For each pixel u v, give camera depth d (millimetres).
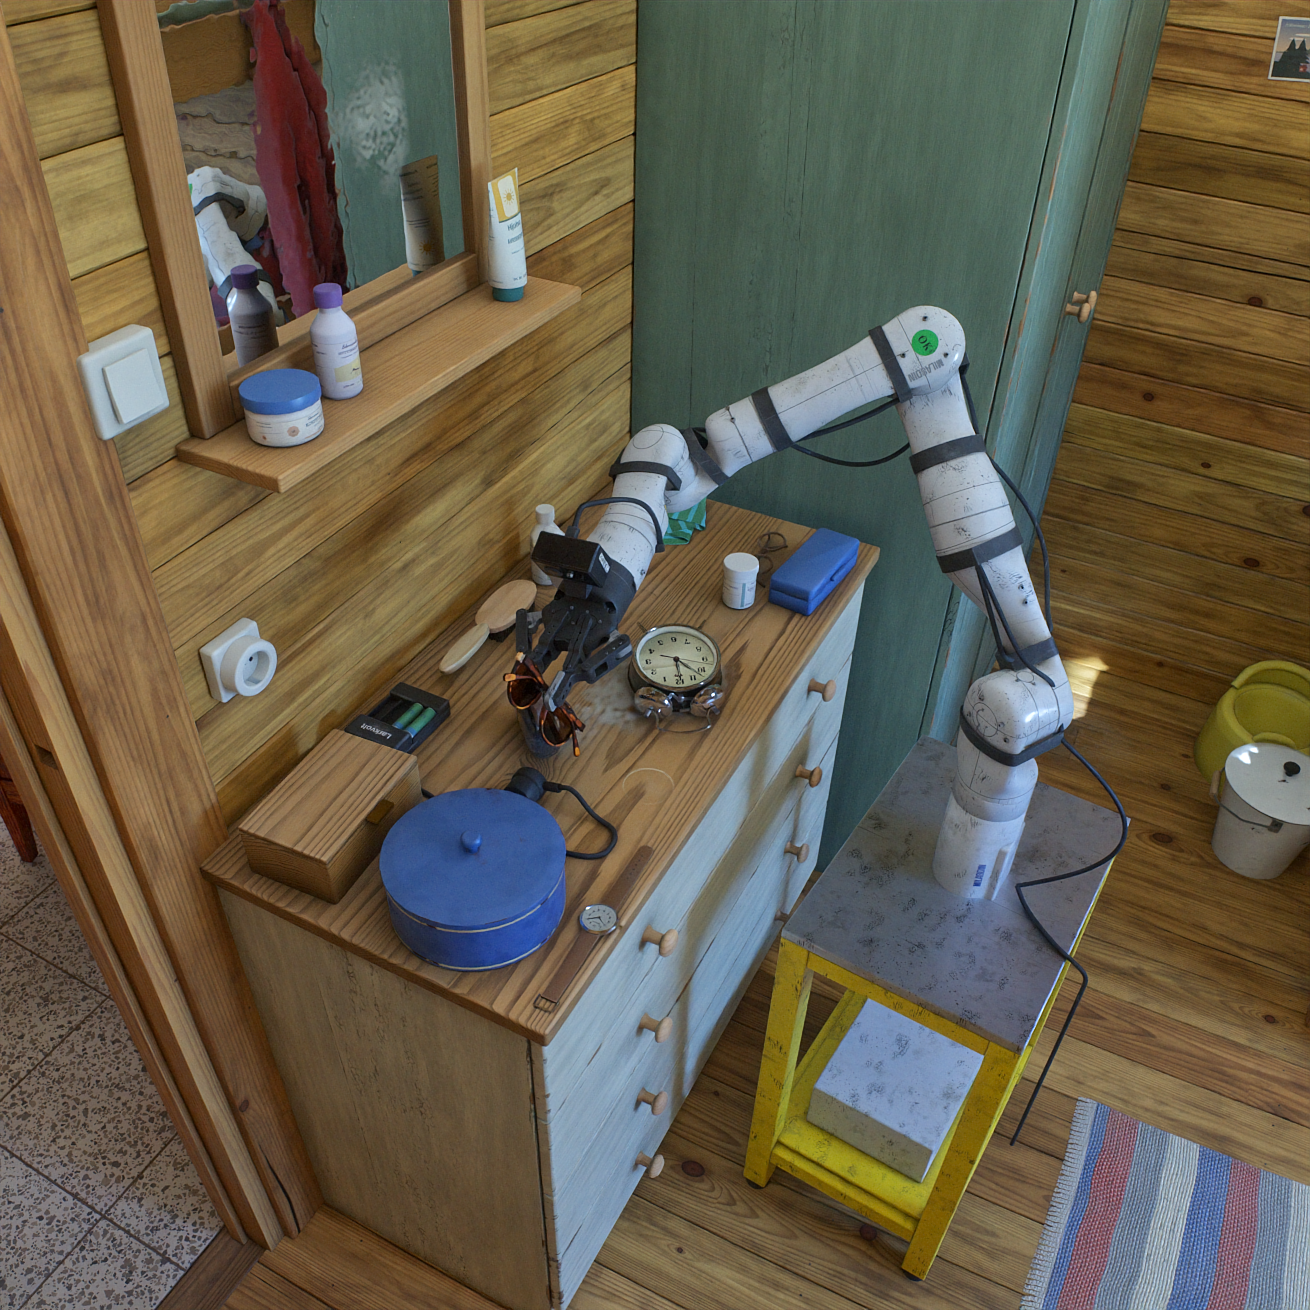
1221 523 2524
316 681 1386
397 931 1185
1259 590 2563
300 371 1088
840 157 1536
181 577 1133
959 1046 1745
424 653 1566
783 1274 1707
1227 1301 1669
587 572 1139
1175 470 2508
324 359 1119
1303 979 2144
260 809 1235
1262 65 2015
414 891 1142
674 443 1300
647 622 1632
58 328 899
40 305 878
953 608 1851
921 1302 1676
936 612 1868
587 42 1471
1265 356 2292
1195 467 2481
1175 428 2457
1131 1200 1798
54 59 838
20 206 835
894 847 1528
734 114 1569
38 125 845
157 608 1091
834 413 1289
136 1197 1767
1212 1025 2064
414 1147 1465
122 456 1021
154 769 1154
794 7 1454
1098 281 2286
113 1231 1722
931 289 1580
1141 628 2753
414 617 1540
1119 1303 1670
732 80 1544
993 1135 1892
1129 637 2781
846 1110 1676
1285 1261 1716
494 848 1187
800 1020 1535
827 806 2226
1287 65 1994
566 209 1556
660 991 1489
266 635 1277
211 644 1190
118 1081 1925
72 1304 1631
